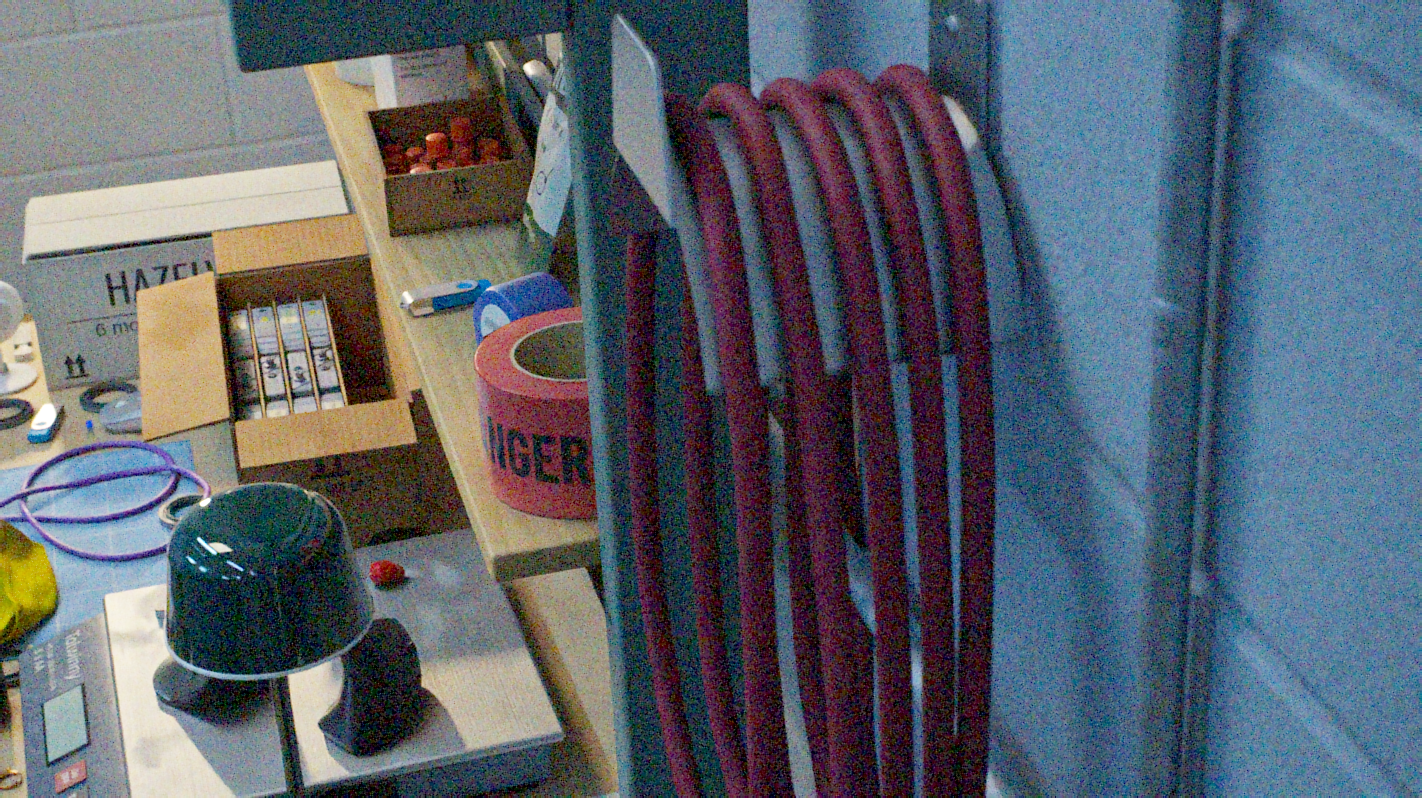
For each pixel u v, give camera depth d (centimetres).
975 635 95.7
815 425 90.7
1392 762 70.9
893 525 92.7
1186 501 79.8
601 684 180.8
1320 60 68.7
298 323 215.3
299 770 152.3
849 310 91.3
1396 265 65.8
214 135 359.3
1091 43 84.2
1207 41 72.3
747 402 90.7
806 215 92.8
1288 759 77.8
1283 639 76.8
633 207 105.2
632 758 134.6
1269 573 77.0
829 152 92.7
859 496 123.5
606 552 130.0
